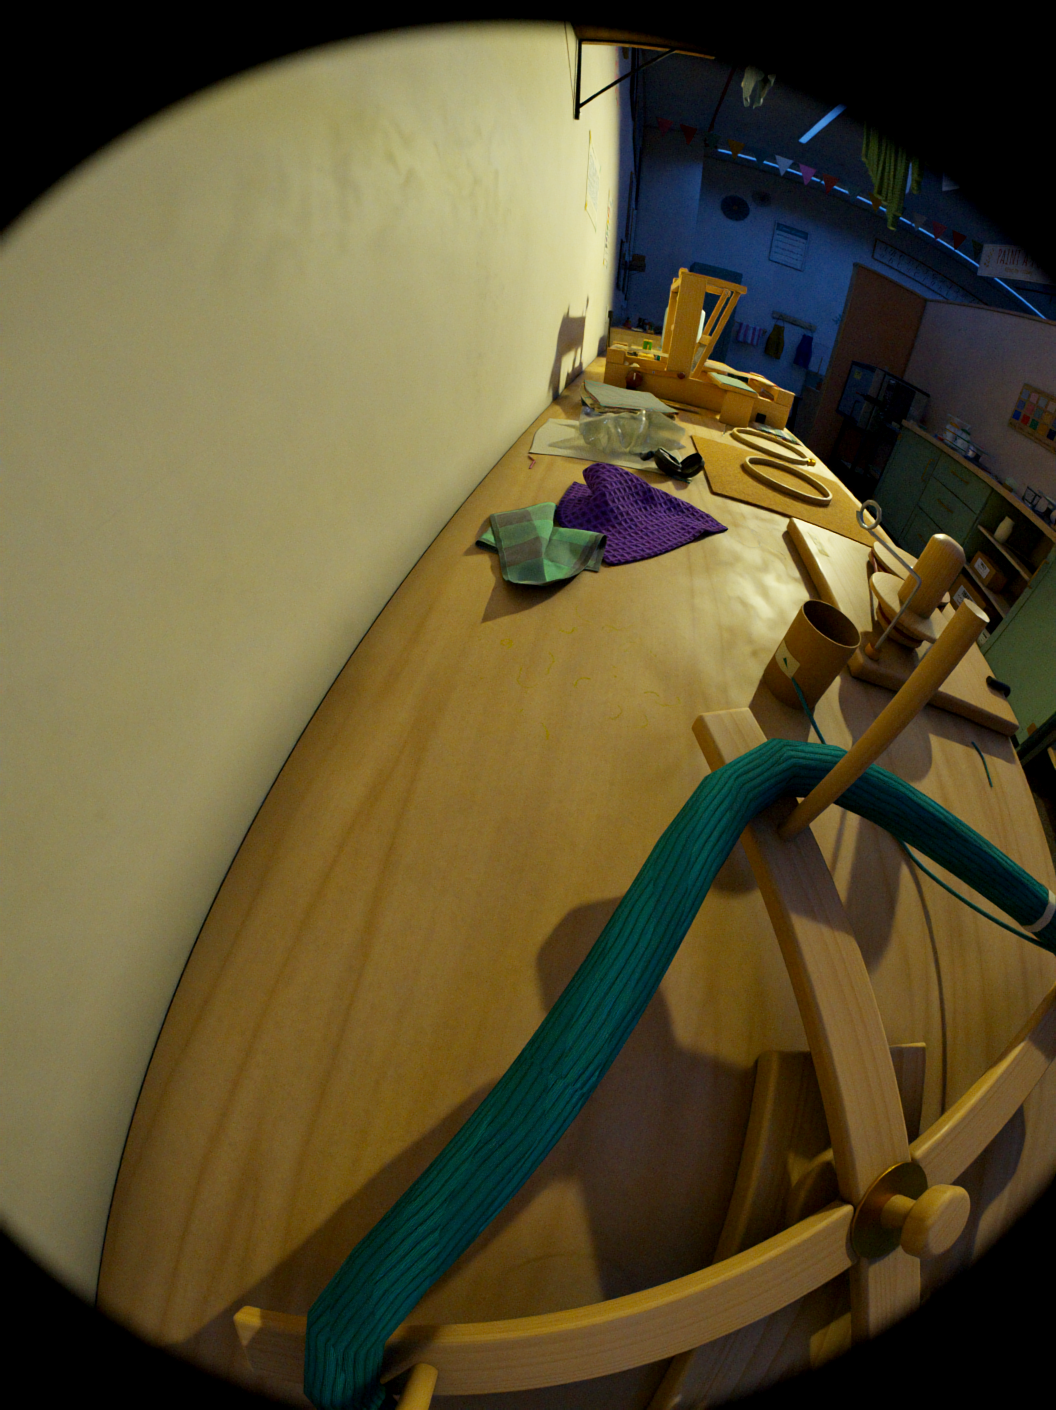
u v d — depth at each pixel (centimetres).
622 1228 9.7
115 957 11.5
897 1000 14.2
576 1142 12.3
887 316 180.3
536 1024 15.3
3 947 6.7
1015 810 20.1
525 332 44.0
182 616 13.5
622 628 29.3
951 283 176.1
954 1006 13.2
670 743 23.7
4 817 7.2
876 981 15.0
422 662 27.0
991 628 138.3
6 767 7.3
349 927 17.4
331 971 16.2
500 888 18.8
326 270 12.4
